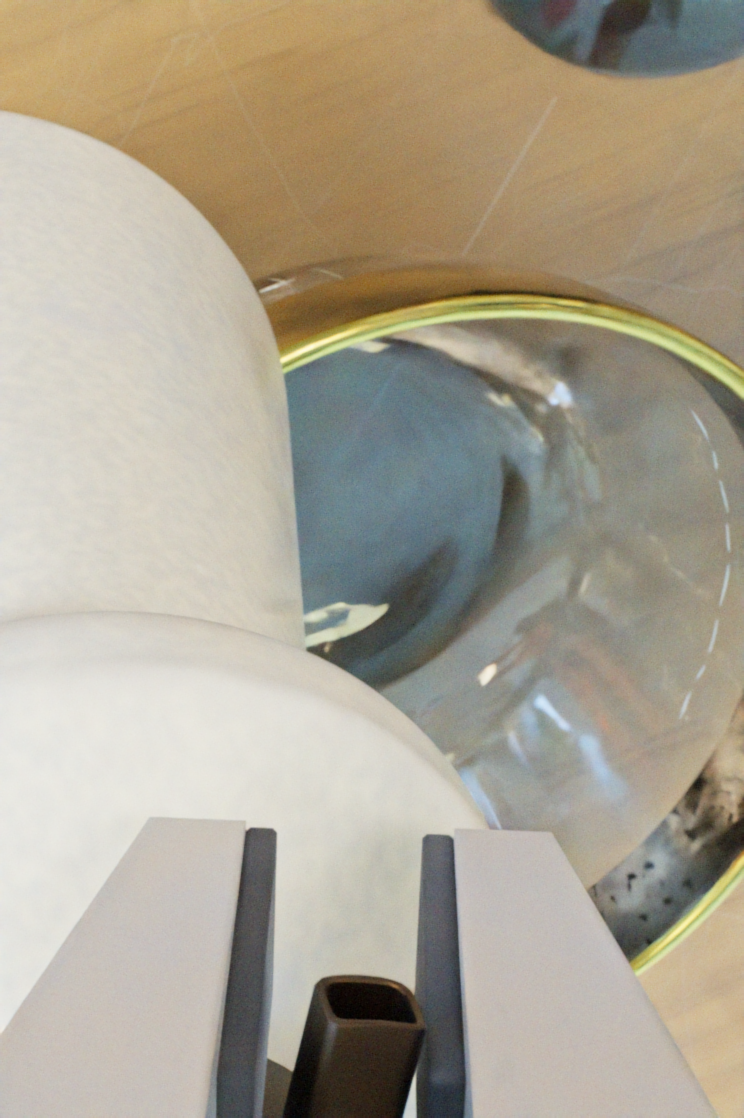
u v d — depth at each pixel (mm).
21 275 253
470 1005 149
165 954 154
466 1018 148
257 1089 153
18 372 241
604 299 352
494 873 168
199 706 189
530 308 345
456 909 165
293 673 194
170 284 266
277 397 281
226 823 175
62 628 192
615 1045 144
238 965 158
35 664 188
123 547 226
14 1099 137
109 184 273
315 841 191
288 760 191
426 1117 147
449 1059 148
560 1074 141
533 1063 142
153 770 187
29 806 186
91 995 149
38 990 149
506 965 154
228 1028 151
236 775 189
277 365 289
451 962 158
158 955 154
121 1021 146
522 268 361
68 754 186
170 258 270
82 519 227
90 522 227
